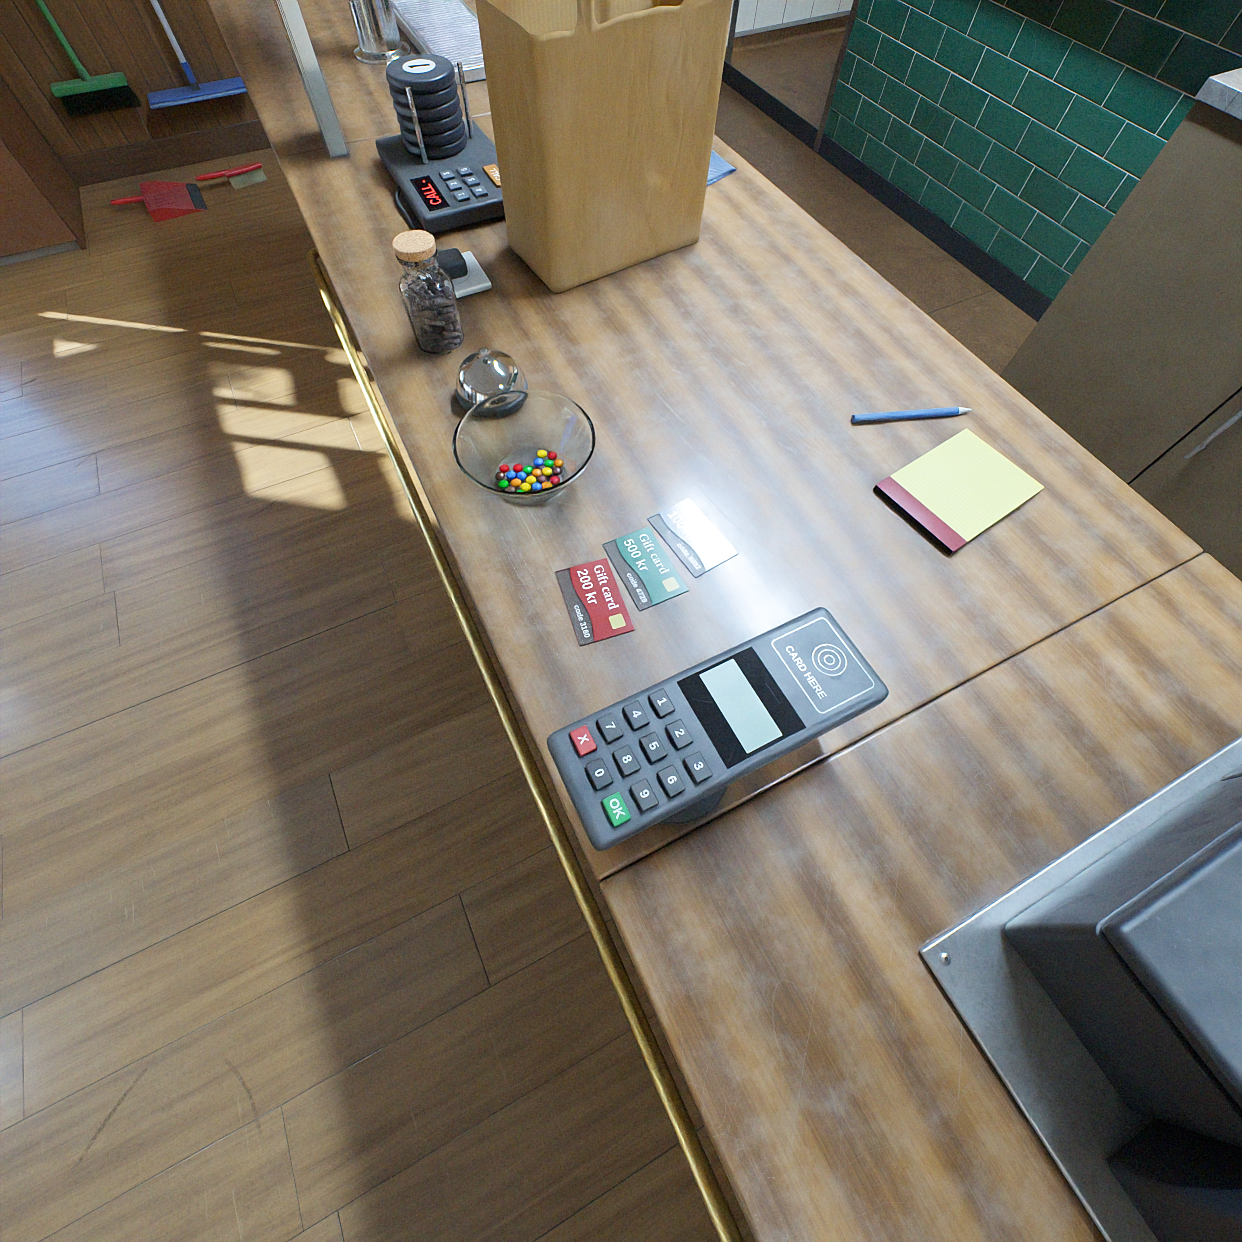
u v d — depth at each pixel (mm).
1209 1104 317
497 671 1515
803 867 451
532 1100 1100
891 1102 384
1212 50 1567
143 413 1943
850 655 444
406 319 761
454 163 894
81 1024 1148
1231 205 1242
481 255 830
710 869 450
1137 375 1511
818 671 438
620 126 668
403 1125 1081
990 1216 358
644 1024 983
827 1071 391
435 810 1348
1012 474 635
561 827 1135
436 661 1527
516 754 1203
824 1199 361
